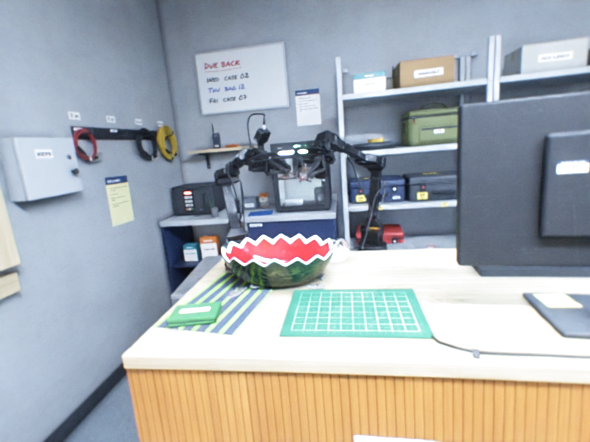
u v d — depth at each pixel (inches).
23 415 58.33
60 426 64.81
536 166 24.56
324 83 104.44
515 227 25.70
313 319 29.29
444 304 30.25
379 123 104.34
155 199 100.28
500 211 25.69
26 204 60.45
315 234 94.53
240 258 40.35
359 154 51.95
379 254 44.50
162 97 107.27
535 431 22.95
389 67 100.74
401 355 23.76
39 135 63.71
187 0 105.73
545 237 24.97
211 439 27.32
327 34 101.51
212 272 43.15
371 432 24.93
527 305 29.01
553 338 24.35
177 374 26.56
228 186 60.54
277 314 30.95
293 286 36.75
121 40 88.91
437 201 87.42
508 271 34.58
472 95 98.90
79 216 71.91
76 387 69.22
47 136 65.38
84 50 76.00
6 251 53.29
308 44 102.88
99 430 67.03
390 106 102.87
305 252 41.27
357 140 106.36
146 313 93.23
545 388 22.25
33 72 63.31
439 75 83.55
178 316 30.25
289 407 25.59
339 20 100.25
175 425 27.60
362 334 26.44
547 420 22.67
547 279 33.51
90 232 74.69
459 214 26.44
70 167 65.66
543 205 24.59
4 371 55.52
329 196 94.53
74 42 73.33
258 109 108.52
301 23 102.00
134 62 93.87
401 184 90.34
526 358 22.50
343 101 88.35
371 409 24.54
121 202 85.24
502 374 22.26
